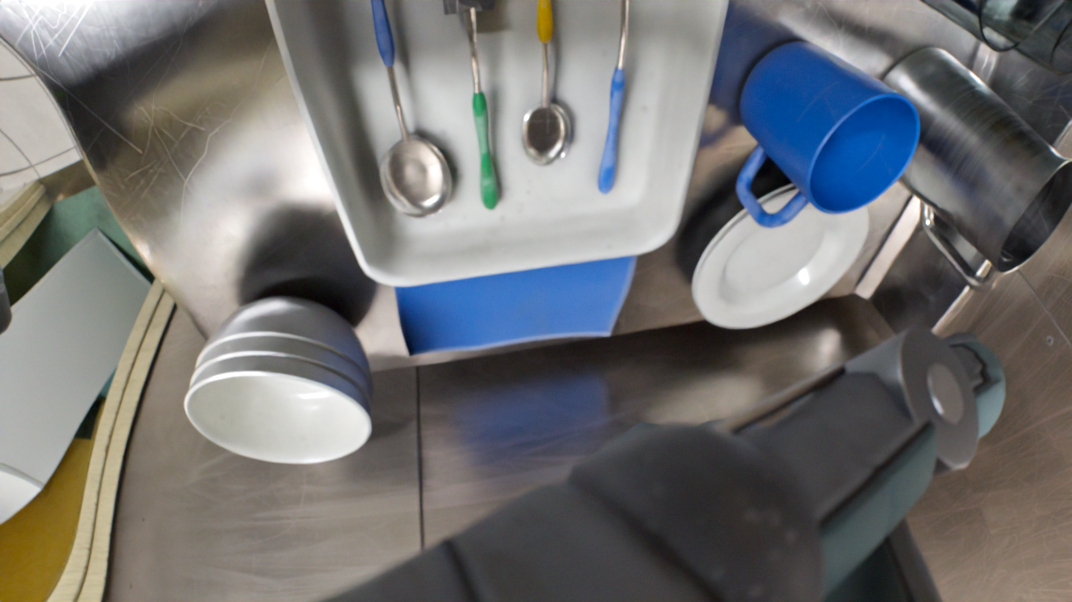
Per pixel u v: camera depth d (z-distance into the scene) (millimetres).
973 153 222
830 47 258
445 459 403
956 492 353
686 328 502
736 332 498
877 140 247
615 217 322
